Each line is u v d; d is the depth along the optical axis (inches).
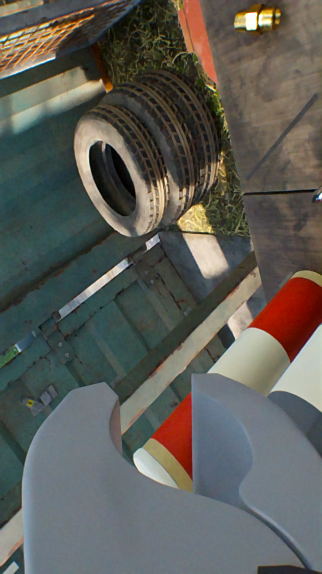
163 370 41.61
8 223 62.14
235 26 10.61
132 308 80.40
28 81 59.81
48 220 66.15
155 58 57.60
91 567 2.47
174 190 53.13
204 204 67.30
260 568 2.41
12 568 60.75
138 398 39.78
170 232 80.33
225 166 58.65
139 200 52.27
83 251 71.50
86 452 3.62
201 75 52.89
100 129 49.98
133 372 41.88
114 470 3.34
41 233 65.10
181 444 10.02
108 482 3.20
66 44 59.07
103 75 67.35
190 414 10.61
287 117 11.44
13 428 65.87
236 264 69.30
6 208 60.74
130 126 48.56
